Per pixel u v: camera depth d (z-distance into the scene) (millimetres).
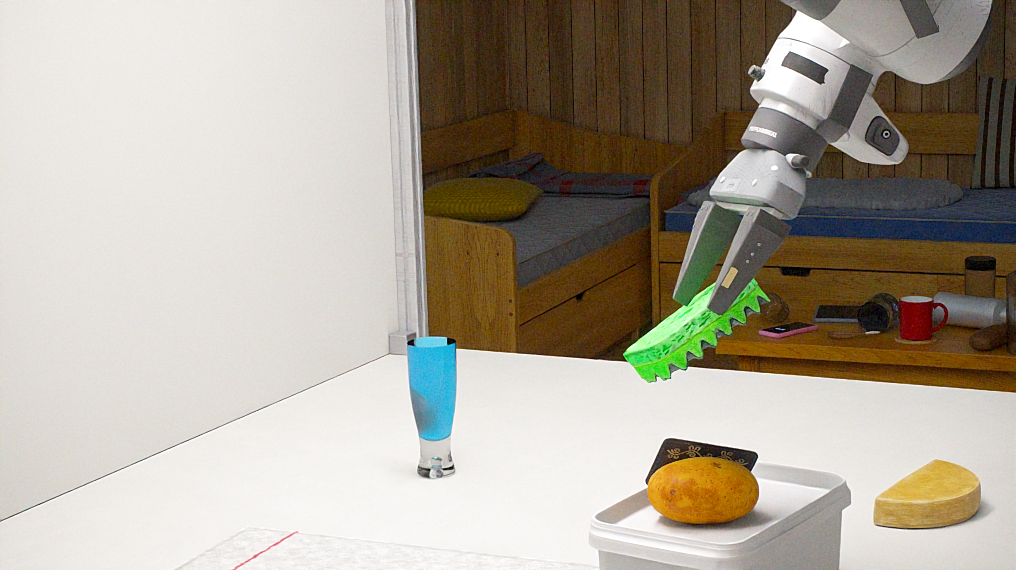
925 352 4495
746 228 1463
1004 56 6864
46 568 1711
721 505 1516
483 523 1799
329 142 2360
